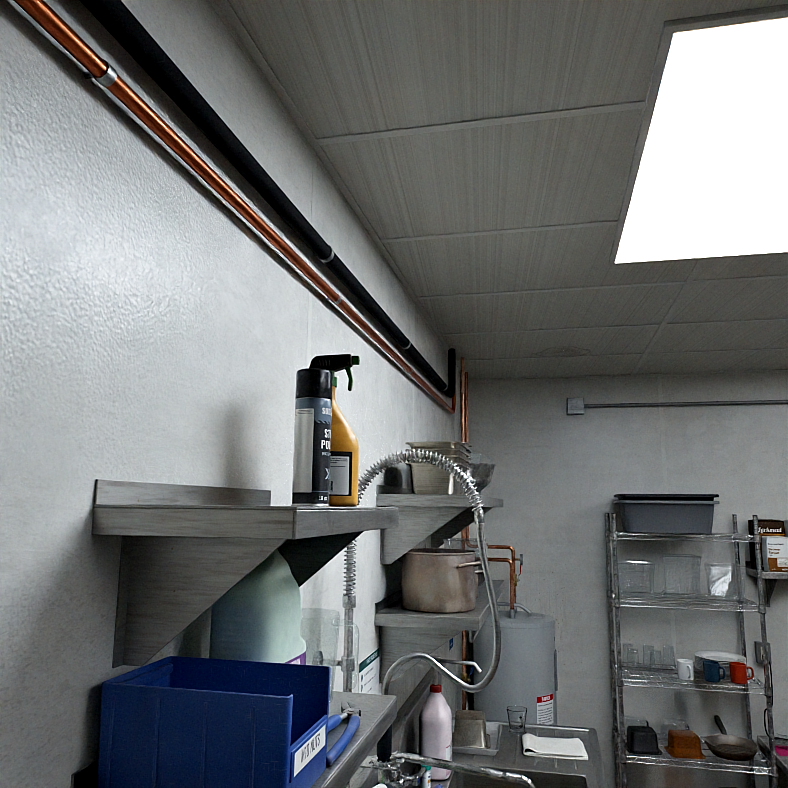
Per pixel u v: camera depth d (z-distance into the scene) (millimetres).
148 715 765
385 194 1851
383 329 2261
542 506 4280
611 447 4244
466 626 1987
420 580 2093
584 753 2575
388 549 2153
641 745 3570
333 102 1432
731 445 4091
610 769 3955
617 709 3997
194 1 1075
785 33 1191
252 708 740
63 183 771
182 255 1020
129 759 763
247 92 1261
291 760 736
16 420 694
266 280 1324
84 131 809
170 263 987
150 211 940
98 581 812
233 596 960
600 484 4223
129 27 829
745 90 1354
